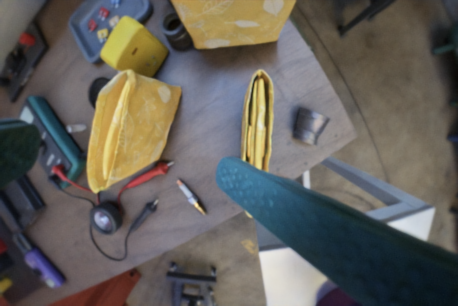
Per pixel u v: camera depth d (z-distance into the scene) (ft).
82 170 0.910
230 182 0.258
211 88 0.794
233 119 0.823
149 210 0.877
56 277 1.092
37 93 0.810
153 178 0.901
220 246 4.379
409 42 3.084
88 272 1.121
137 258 1.041
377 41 3.147
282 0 0.408
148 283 4.876
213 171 0.881
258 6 0.430
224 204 0.920
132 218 0.966
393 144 3.649
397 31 3.051
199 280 4.102
